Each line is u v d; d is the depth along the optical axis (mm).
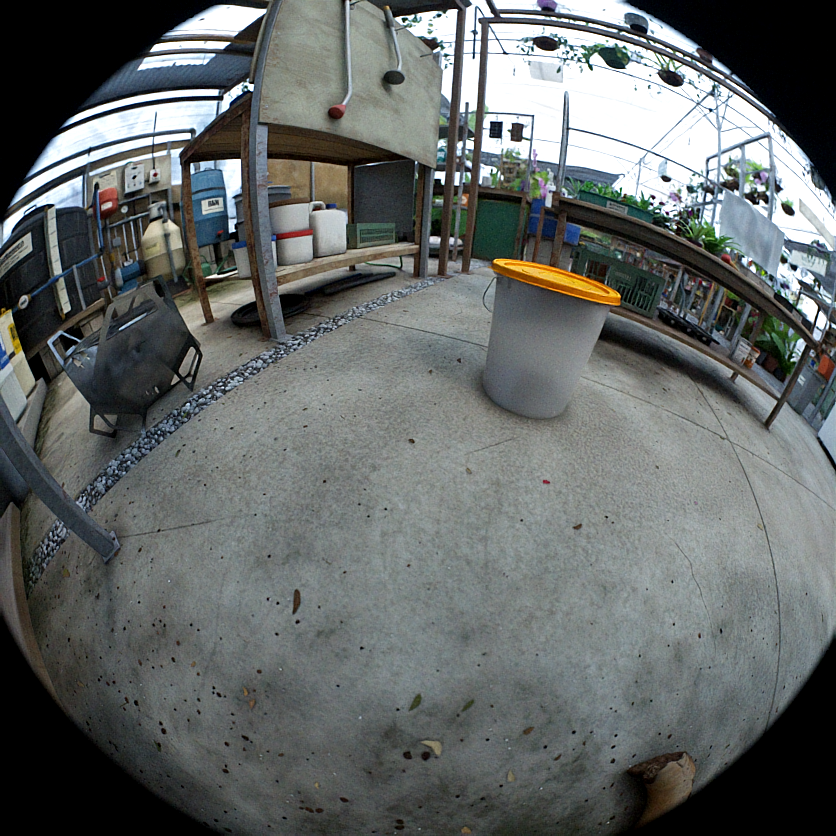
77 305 726
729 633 160
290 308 1002
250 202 534
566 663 215
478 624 265
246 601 255
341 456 461
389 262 2146
